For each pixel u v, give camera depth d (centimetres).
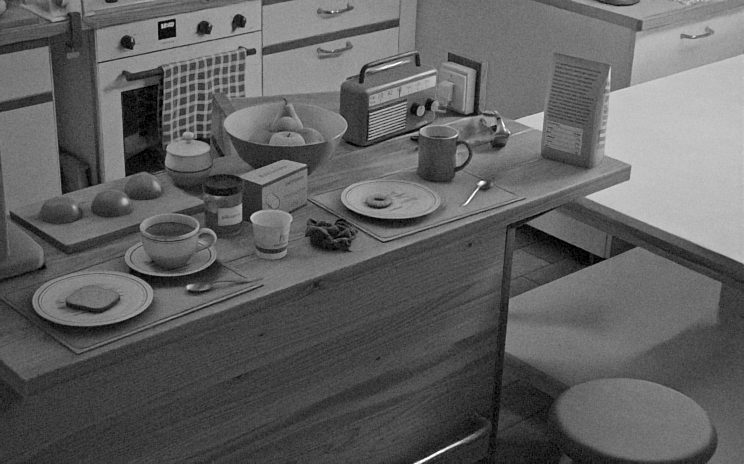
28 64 363.7
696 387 323.4
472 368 307.4
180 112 396.3
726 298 360.8
